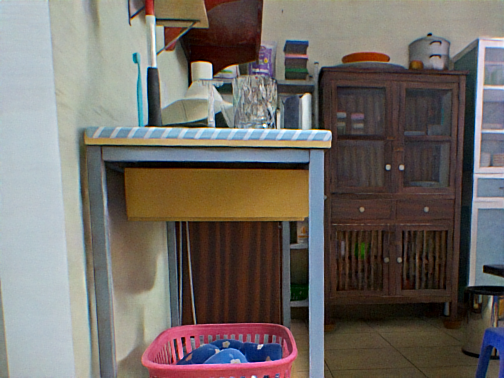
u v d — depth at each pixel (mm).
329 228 3272
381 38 3580
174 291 1952
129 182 1149
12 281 908
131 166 1248
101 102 1149
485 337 2115
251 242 2047
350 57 3239
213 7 2034
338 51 3562
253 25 2536
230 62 2856
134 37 1502
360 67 3139
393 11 3563
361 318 3816
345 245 3307
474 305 2706
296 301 3482
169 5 1645
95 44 1112
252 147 1015
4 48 854
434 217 3335
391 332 3346
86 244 1025
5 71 859
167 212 1167
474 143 3304
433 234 3752
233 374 1133
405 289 3391
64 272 915
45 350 931
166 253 1997
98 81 1129
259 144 1009
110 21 1239
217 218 1190
